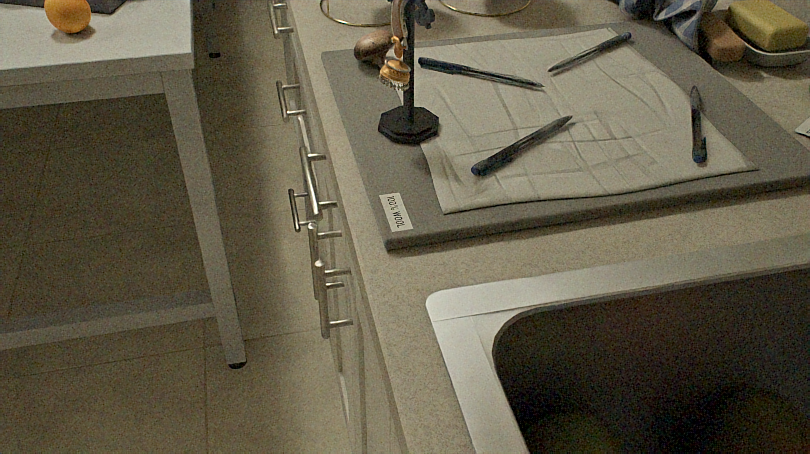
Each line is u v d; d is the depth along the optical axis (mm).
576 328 574
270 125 2404
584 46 856
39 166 2209
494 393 489
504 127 721
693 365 641
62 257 1907
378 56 800
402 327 538
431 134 703
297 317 1760
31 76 1095
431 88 776
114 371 1629
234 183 2160
